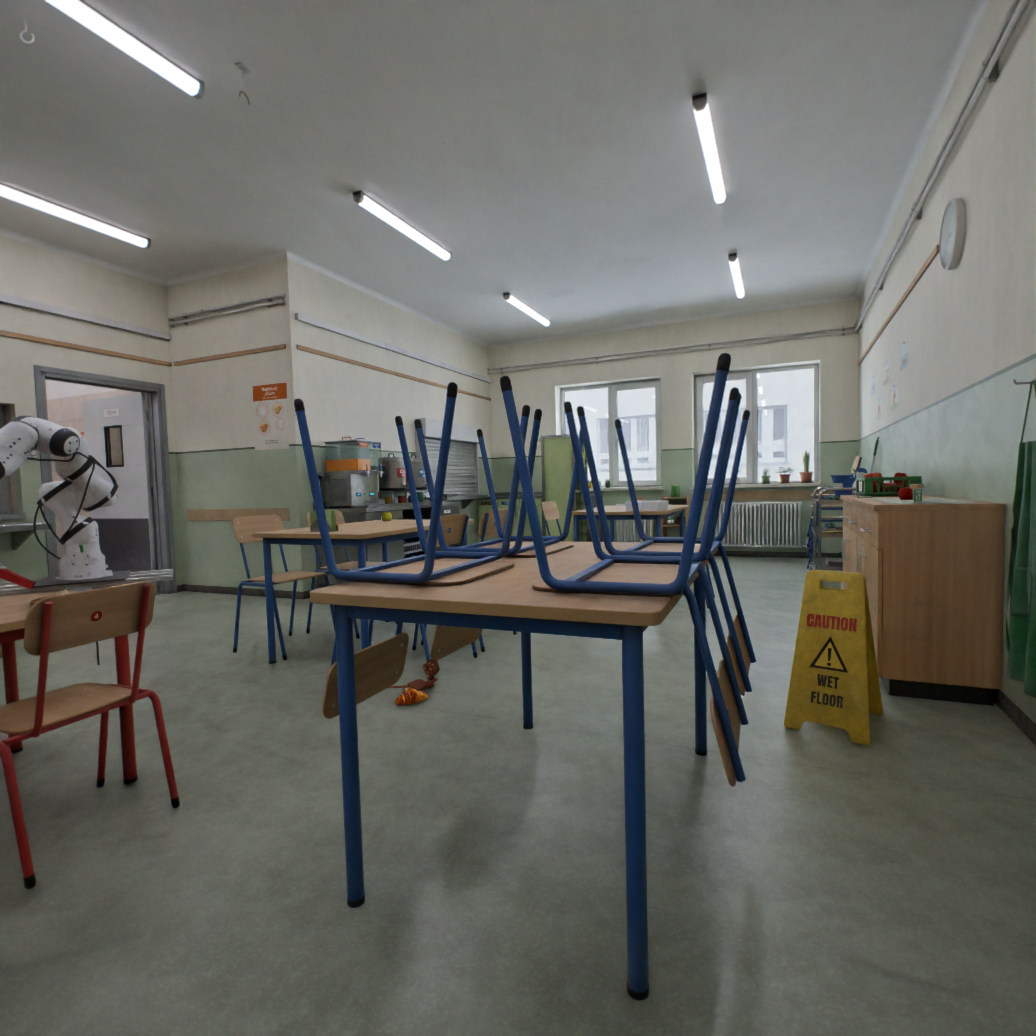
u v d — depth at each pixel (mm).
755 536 7356
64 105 3180
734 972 1180
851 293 6817
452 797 1874
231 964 1234
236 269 5465
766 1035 1045
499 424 8825
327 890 1454
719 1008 1100
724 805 1786
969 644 2497
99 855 1621
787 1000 1113
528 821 1729
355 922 1344
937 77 3144
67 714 1651
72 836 1715
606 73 3045
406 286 6175
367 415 6226
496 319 7488
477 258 5469
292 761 2154
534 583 1307
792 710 2326
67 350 5046
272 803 1867
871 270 5912
